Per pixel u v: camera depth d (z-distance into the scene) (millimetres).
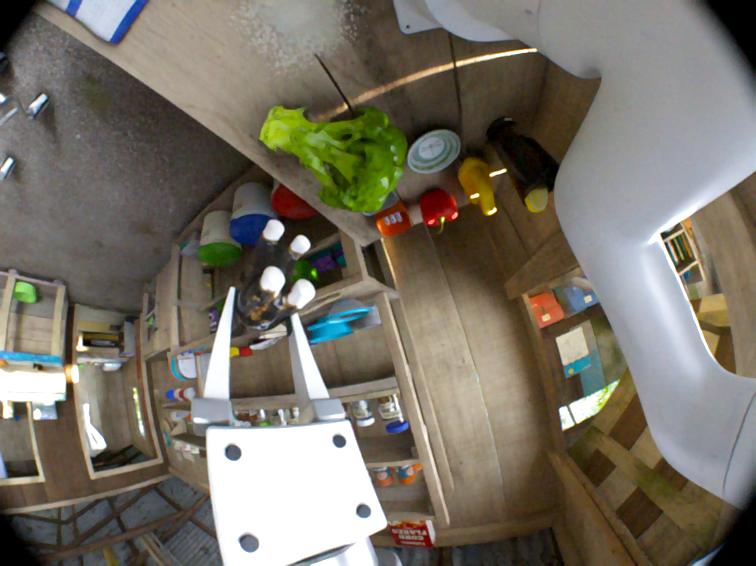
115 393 2735
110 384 2704
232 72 149
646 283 79
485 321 929
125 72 330
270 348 1351
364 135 200
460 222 1051
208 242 1122
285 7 104
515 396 810
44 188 396
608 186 68
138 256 1339
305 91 202
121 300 1798
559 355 1375
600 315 1282
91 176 586
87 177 572
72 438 802
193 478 1519
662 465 176
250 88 175
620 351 1146
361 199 219
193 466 1550
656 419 64
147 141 655
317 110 232
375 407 1033
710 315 219
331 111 238
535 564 405
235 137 226
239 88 169
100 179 639
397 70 199
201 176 1012
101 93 325
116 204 836
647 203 53
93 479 776
